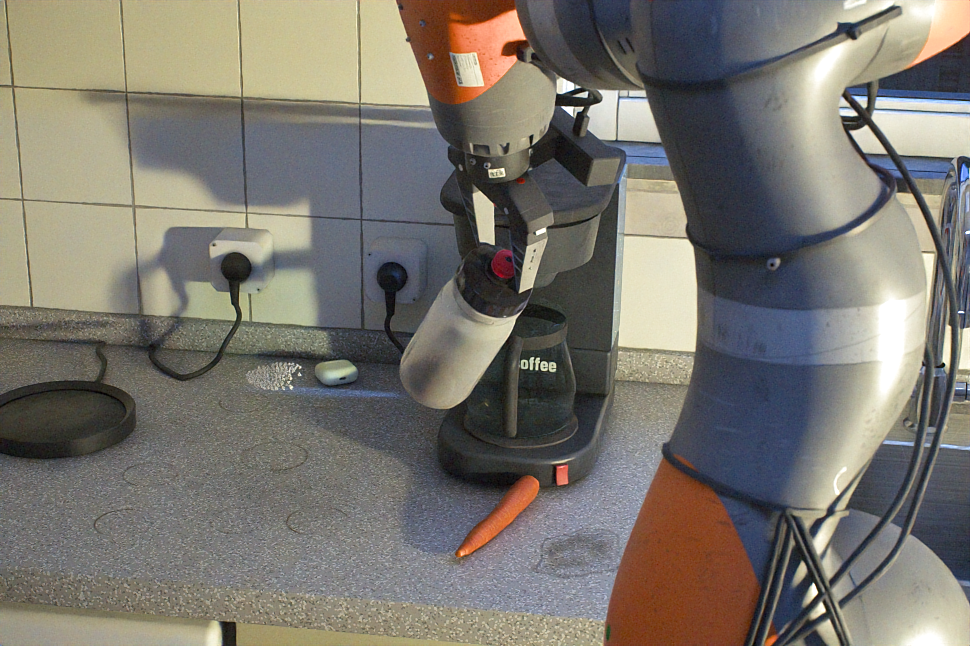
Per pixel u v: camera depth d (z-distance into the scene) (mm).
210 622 1822
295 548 1827
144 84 2222
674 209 2180
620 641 1074
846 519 1104
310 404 2170
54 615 1834
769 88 954
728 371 1036
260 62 2188
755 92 954
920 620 1064
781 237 989
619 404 2181
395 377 2253
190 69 2205
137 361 2293
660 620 1047
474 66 1331
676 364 2230
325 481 1973
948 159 2162
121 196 2281
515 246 1481
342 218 2245
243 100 2209
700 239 1032
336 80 2181
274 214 2257
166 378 2241
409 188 2217
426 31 1326
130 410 2098
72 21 2207
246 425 2111
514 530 1869
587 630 1706
